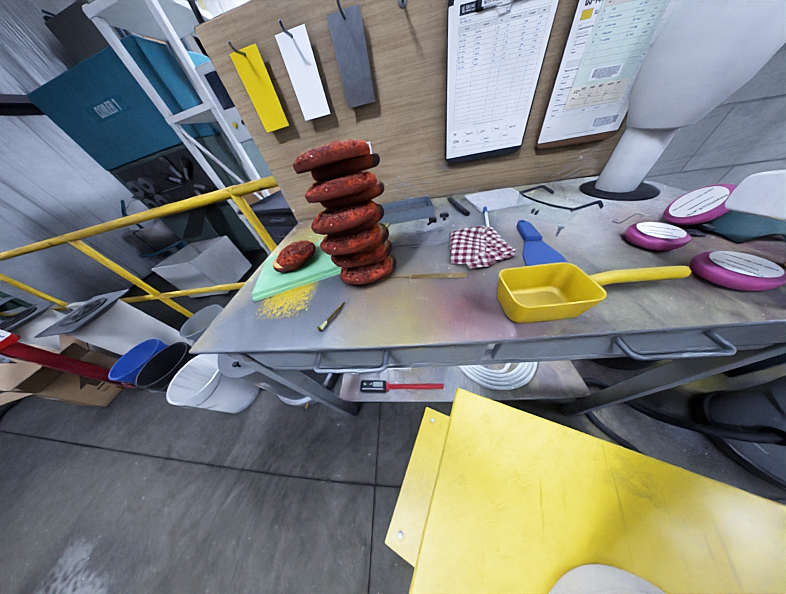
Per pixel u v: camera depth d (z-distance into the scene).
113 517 0.825
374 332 0.292
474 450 0.201
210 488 0.856
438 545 0.158
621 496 0.157
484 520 0.164
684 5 0.280
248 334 0.339
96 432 1.160
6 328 1.148
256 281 0.469
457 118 0.471
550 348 0.317
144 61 1.305
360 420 0.972
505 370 0.825
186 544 0.727
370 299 0.346
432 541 0.160
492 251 0.361
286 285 0.408
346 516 0.723
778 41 0.238
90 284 2.349
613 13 0.335
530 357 0.347
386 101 0.462
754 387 0.600
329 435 0.945
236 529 0.741
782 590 0.112
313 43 0.391
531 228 0.390
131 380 1.065
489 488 0.178
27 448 1.156
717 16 0.250
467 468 0.192
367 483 0.787
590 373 0.923
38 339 1.267
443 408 0.945
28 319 1.217
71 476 0.986
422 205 0.575
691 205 0.308
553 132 0.480
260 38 0.386
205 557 0.694
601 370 0.921
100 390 1.276
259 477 0.861
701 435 0.688
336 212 0.264
